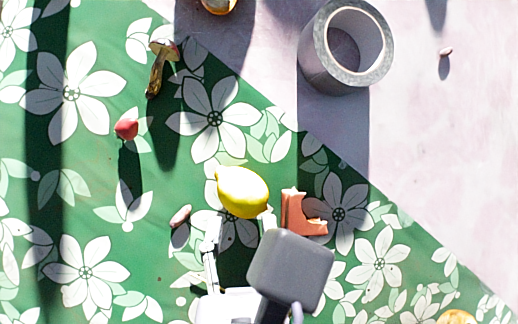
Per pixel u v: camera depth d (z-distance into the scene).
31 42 0.267
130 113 0.297
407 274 0.391
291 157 0.341
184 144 0.311
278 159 0.337
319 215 0.353
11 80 0.264
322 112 0.350
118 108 0.294
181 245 0.314
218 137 0.320
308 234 0.318
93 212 0.291
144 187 0.303
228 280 0.329
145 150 0.302
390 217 0.379
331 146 0.355
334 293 0.363
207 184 0.319
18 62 0.265
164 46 0.275
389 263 0.382
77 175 0.286
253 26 0.326
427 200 0.395
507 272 0.453
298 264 0.091
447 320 0.363
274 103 0.335
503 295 0.455
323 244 0.356
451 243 0.411
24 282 0.275
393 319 0.389
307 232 0.318
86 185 0.288
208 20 0.313
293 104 0.341
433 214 0.399
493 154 0.427
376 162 0.372
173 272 0.313
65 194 0.283
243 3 0.322
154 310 0.309
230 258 0.329
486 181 0.425
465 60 0.405
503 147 0.433
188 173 0.314
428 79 0.388
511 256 0.453
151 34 0.298
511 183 0.443
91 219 0.291
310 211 0.350
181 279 0.316
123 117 0.295
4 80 0.262
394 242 0.382
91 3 0.281
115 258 0.298
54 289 0.283
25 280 0.275
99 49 0.286
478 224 0.424
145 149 0.302
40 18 0.268
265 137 0.332
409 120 0.382
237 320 0.146
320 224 0.322
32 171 0.274
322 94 0.349
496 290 0.448
